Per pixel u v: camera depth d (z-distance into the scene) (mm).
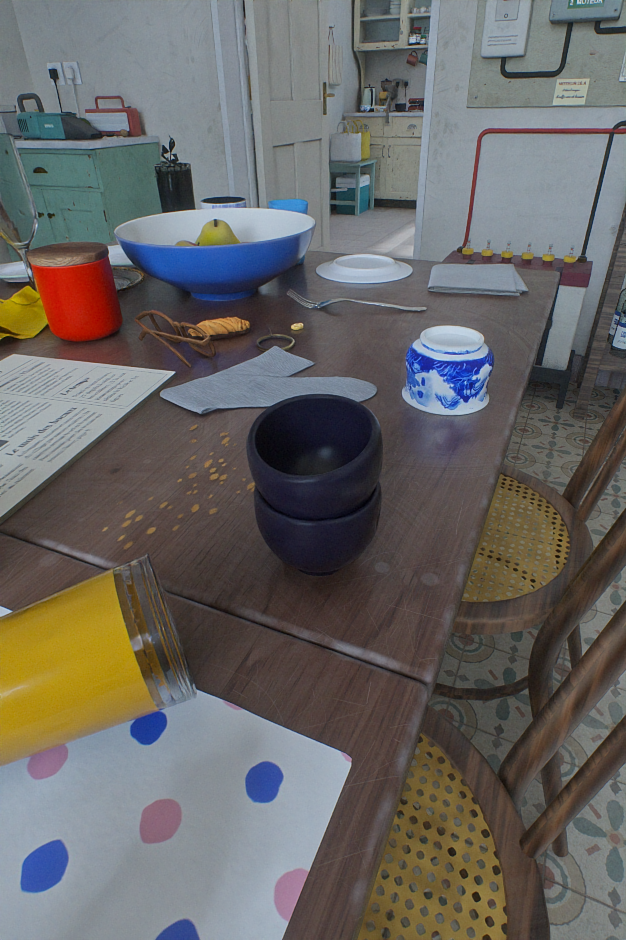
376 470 291
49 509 400
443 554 354
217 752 247
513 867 468
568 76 1803
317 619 311
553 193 2003
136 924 196
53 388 559
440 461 444
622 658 421
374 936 434
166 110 2427
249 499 406
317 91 2975
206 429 494
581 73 1786
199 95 2336
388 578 337
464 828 496
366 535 310
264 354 630
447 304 779
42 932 195
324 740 253
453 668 1165
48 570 348
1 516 387
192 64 2282
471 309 759
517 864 469
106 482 427
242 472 436
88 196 2301
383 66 5790
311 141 3026
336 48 5116
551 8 1662
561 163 1947
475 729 1052
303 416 331
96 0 2305
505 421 497
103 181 2269
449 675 1151
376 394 546
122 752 248
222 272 712
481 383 501
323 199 3294
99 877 208
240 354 638
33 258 616
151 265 722
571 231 2042
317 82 2954
